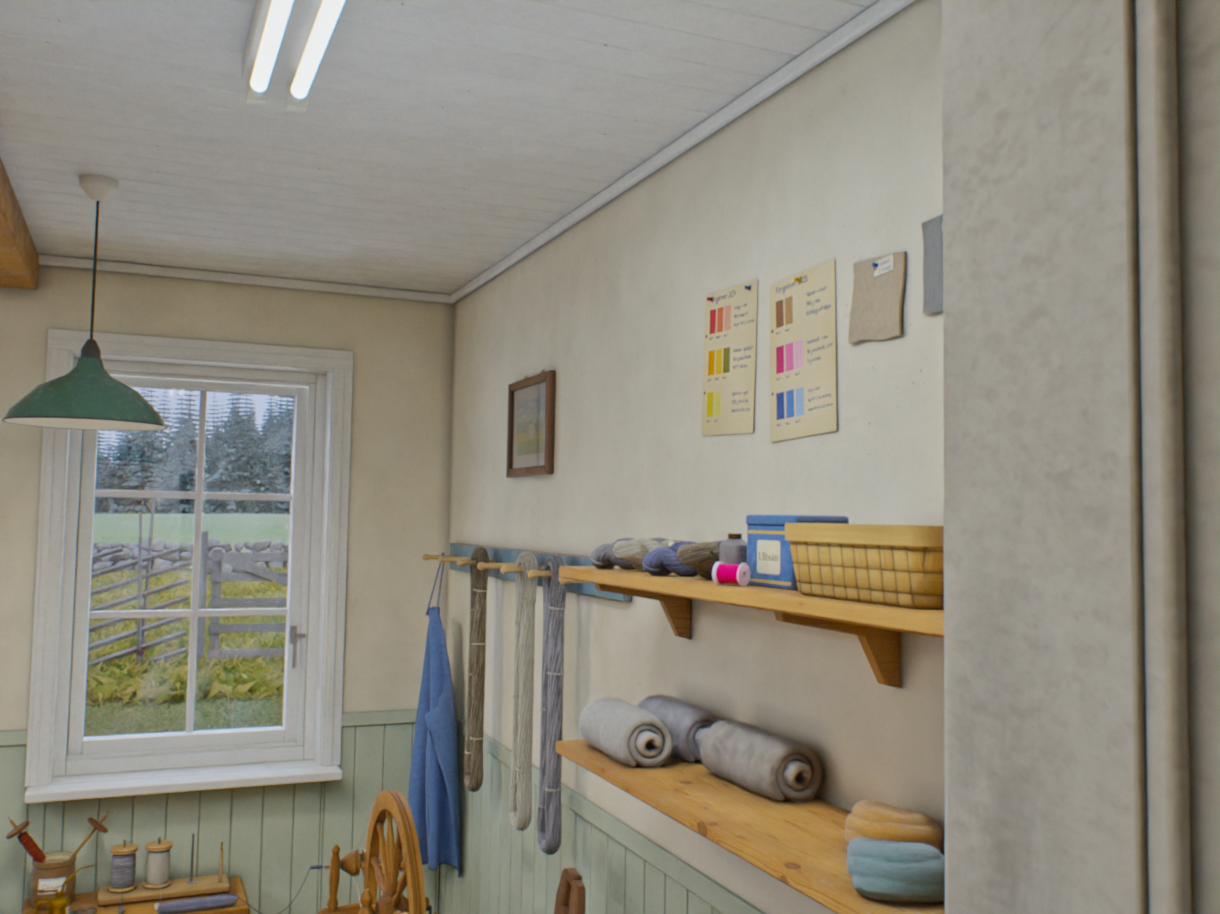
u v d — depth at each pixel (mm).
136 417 2432
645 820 2243
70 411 2351
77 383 2413
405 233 2982
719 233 2055
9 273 3063
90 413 2364
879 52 1623
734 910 1886
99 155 2371
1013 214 486
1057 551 455
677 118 2094
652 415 2292
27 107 2095
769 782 1640
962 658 504
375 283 3632
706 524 2055
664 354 2251
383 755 3623
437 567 3725
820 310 1733
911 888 1202
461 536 3598
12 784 3198
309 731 3629
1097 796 431
